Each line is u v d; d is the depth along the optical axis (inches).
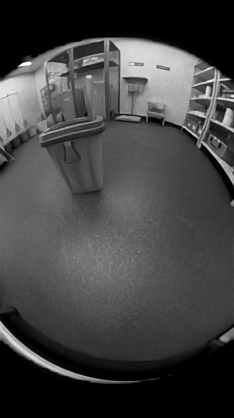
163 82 25.87
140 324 7.07
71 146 9.52
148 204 16.66
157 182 19.52
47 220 14.99
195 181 20.61
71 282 10.33
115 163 22.76
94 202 16.84
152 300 9.06
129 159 23.83
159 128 48.47
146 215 15.58
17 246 12.00
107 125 46.05
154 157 25.02
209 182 21.10
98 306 8.78
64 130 7.44
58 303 8.34
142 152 26.27
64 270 11.13
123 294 9.77
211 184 20.72
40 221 14.85
